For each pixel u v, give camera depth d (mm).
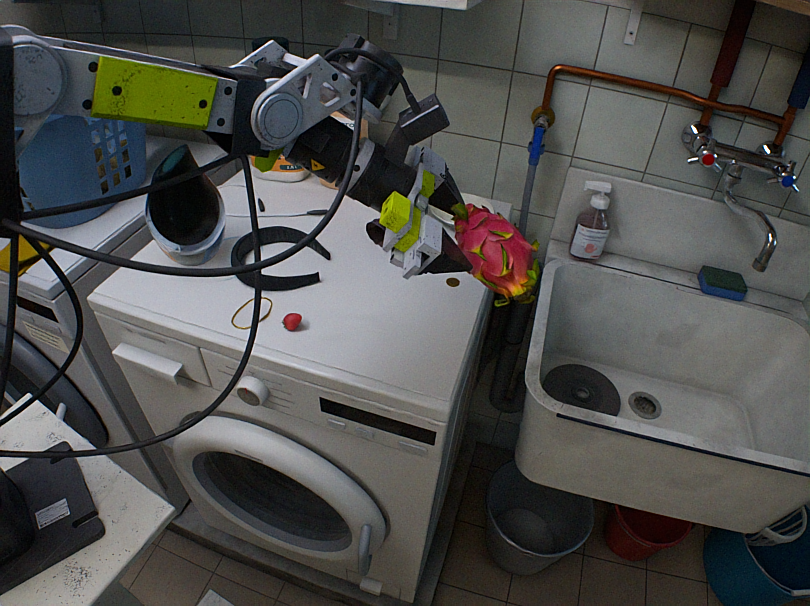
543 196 1059
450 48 925
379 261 837
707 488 776
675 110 863
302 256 836
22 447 476
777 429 923
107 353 909
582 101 911
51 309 771
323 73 388
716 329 1016
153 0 1026
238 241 800
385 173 474
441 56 940
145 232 942
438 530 1324
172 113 318
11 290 287
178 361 746
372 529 831
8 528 361
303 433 766
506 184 1069
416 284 796
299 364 657
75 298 352
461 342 703
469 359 759
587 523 1226
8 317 293
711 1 731
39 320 816
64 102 267
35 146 718
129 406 1004
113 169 941
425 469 722
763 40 737
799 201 878
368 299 762
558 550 1344
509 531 1423
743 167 818
